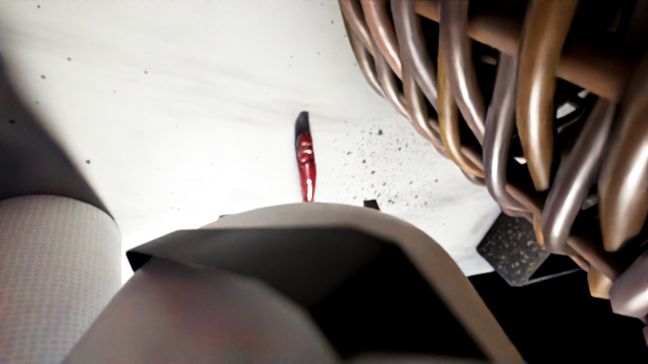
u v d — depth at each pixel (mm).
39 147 107
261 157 150
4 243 95
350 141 169
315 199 183
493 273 1660
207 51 113
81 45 97
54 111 103
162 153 127
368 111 163
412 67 89
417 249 53
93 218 121
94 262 107
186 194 143
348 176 185
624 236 60
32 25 89
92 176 120
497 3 57
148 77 110
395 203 223
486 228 323
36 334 80
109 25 97
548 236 76
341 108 154
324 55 134
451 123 94
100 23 96
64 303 90
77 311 91
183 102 120
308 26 124
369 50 123
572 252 89
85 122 109
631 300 60
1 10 85
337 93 148
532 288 1451
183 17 104
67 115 105
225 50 116
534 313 1496
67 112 105
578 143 55
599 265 72
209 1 105
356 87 151
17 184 111
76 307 91
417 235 59
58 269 96
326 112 152
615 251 68
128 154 122
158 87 113
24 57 92
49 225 106
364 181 194
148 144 123
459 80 71
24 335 78
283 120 143
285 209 58
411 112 112
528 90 52
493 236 322
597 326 1382
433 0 68
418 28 79
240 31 114
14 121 100
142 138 120
